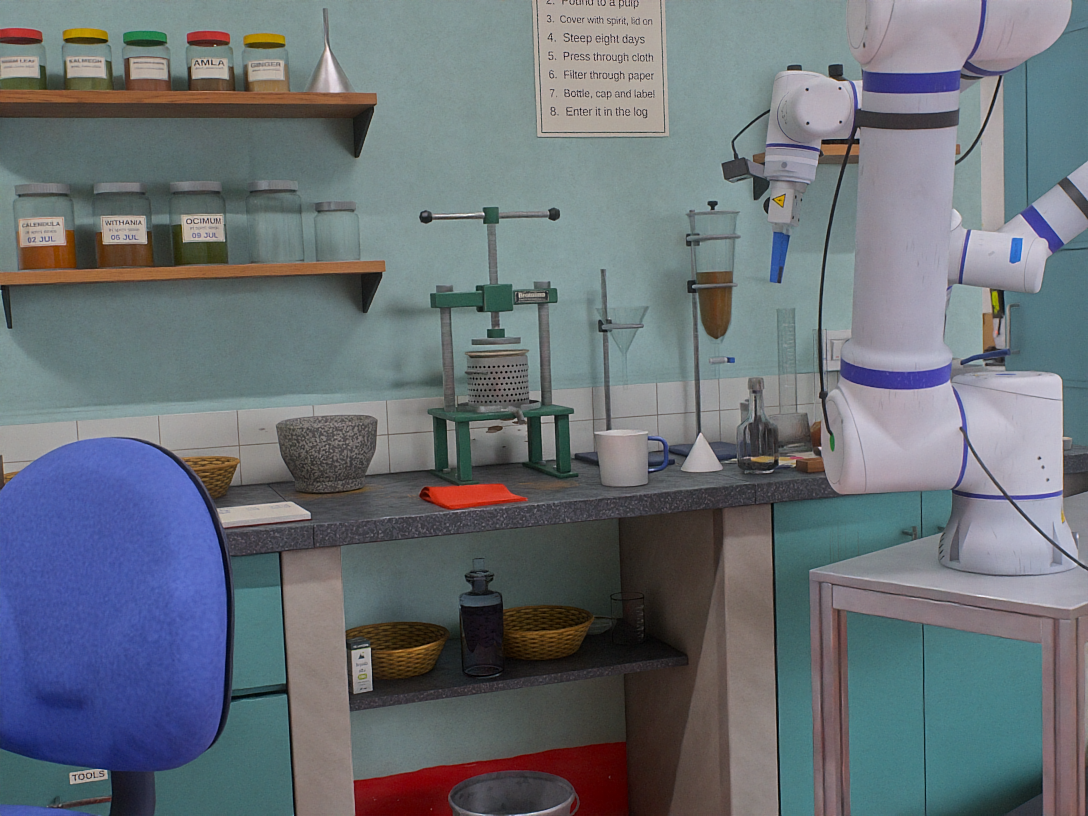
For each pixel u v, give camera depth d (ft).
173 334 8.737
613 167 9.615
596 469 9.021
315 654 7.456
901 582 6.451
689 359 9.916
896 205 6.167
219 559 5.887
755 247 10.018
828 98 7.702
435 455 9.066
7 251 8.383
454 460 9.375
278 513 7.456
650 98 9.653
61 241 8.029
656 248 9.766
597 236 9.615
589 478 8.612
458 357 9.356
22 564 6.172
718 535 8.274
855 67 10.172
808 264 10.170
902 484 6.576
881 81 6.057
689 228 9.837
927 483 6.583
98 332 8.589
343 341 9.093
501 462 9.485
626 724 9.927
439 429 9.022
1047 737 5.959
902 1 5.871
